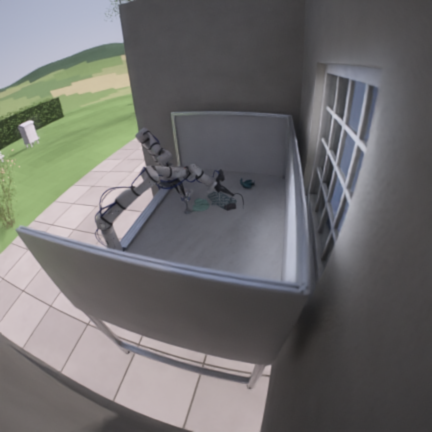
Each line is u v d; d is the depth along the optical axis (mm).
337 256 640
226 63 1812
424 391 159
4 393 187
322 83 1109
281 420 786
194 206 1943
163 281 645
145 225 1797
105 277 753
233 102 2053
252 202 1955
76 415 322
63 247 716
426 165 237
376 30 326
